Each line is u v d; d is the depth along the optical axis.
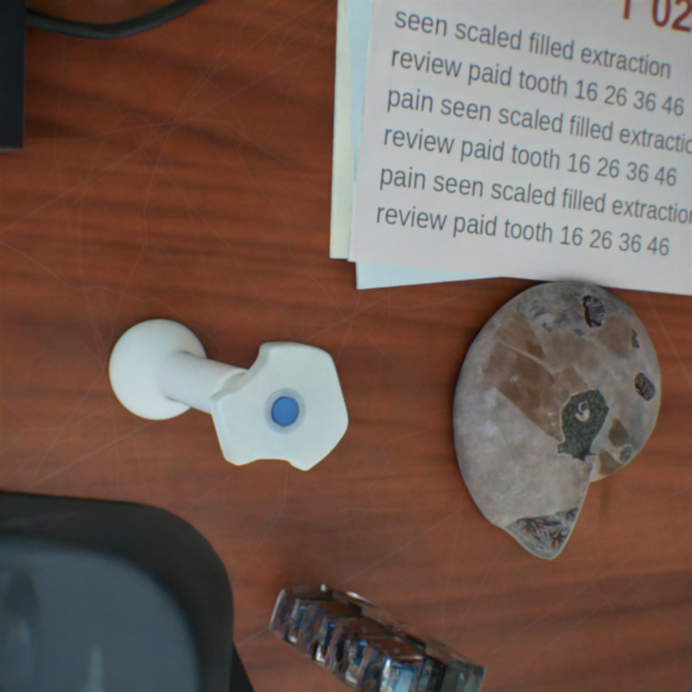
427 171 0.429
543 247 0.451
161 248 0.398
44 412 0.386
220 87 0.402
